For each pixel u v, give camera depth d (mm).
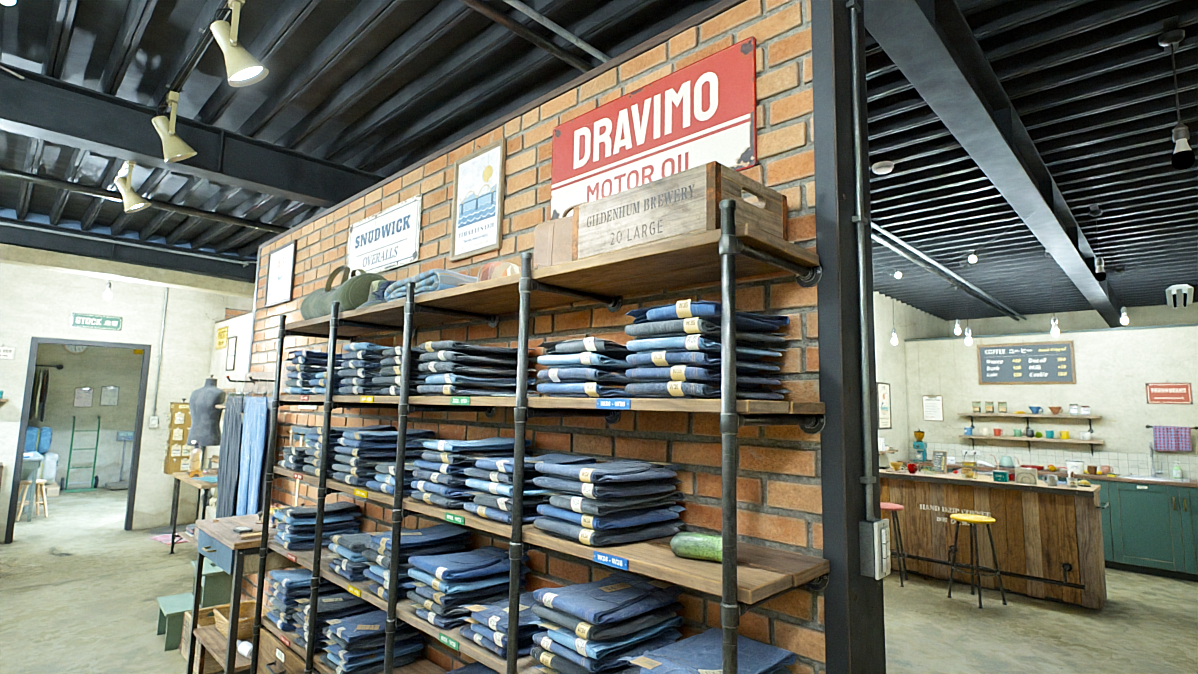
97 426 9764
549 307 2046
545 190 2125
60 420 9447
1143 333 6175
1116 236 4804
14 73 2559
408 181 2869
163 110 2937
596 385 1396
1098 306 6380
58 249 5015
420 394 2093
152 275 5456
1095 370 6413
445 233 2585
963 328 9168
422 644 2328
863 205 1432
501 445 1938
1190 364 5911
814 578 1298
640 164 1807
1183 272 5819
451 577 1772
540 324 2073
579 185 1992
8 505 6012
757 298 1492
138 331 6859
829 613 1292
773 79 1522
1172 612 4616
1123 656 3753
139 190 4292
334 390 2510
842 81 1436
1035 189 3092
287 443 3650
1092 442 6204
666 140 1744
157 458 6907
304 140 3258
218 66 2683
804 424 1327
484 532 2198
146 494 6812
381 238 2998
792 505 1376
